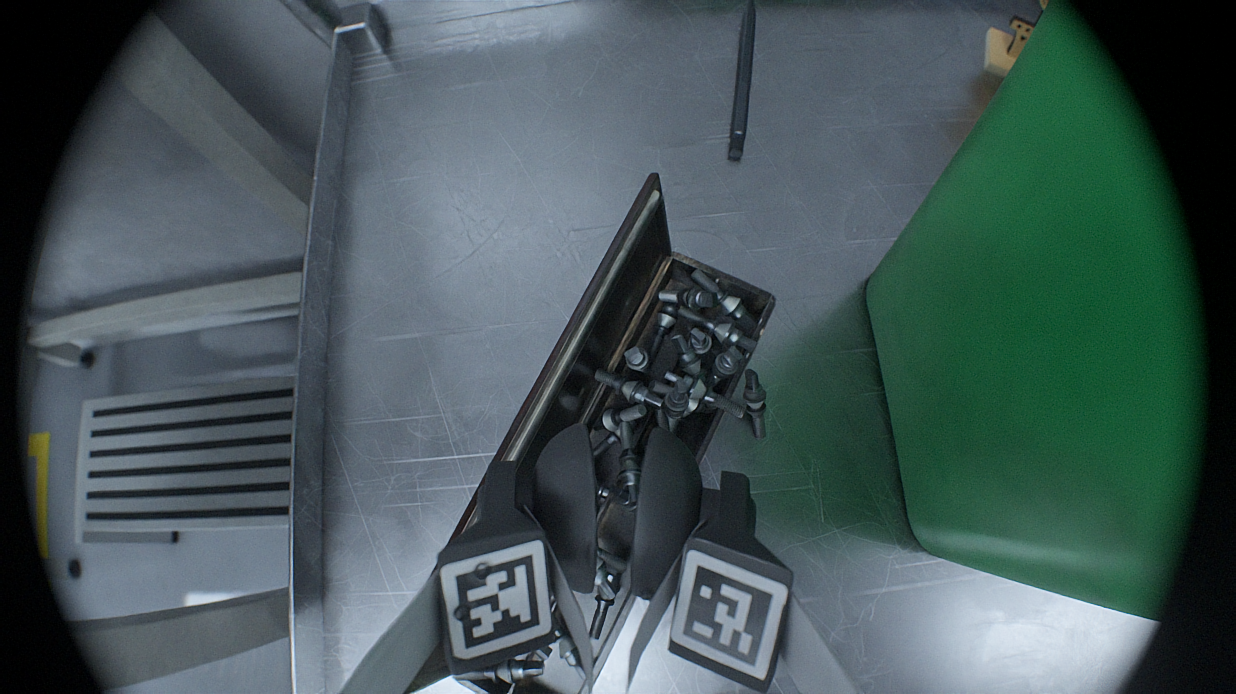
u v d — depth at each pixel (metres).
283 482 0.638
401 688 0.075
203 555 0.823
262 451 0.650
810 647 0.077
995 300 0.158
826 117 0.299
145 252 0.686
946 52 0.307
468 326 0.283
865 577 0.241
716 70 0.312
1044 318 0.135
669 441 0.117
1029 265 0.139
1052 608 0.230
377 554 0.258
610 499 0.240
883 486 0.250
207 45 0.387
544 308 0.283
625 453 0.230
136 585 0.818
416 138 0.314
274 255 0.752
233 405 0.668
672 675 0.237
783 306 0.274
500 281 0.288
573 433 0.118
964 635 0.231
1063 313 0.127
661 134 0.303
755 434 0.256
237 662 0.779
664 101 0.308
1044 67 0.116
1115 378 0.111
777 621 0.084
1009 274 0.149
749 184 0.292
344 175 0.312
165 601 0.809
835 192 0.288
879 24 0.314
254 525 0.628
